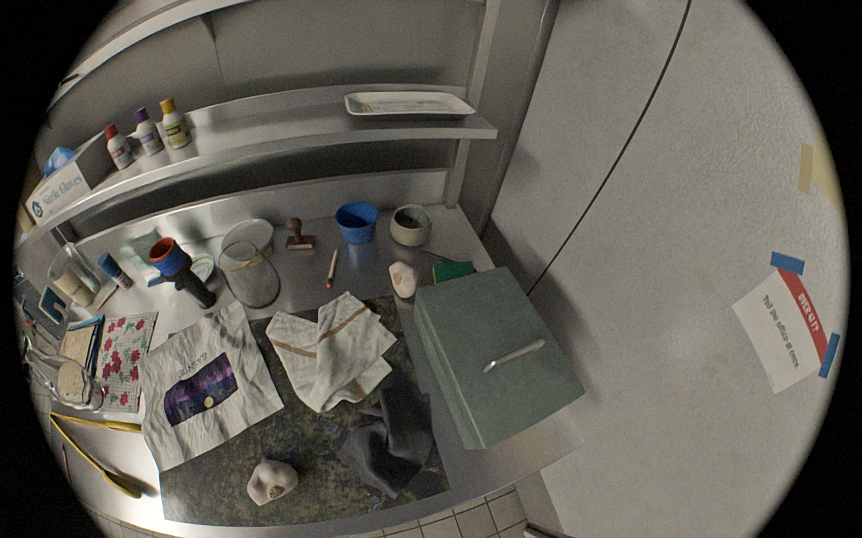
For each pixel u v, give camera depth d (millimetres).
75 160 158
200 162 267
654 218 343
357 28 358
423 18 372
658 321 360
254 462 277
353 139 327
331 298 462
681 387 315
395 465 303
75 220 331
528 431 354
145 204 438
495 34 422
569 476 609
